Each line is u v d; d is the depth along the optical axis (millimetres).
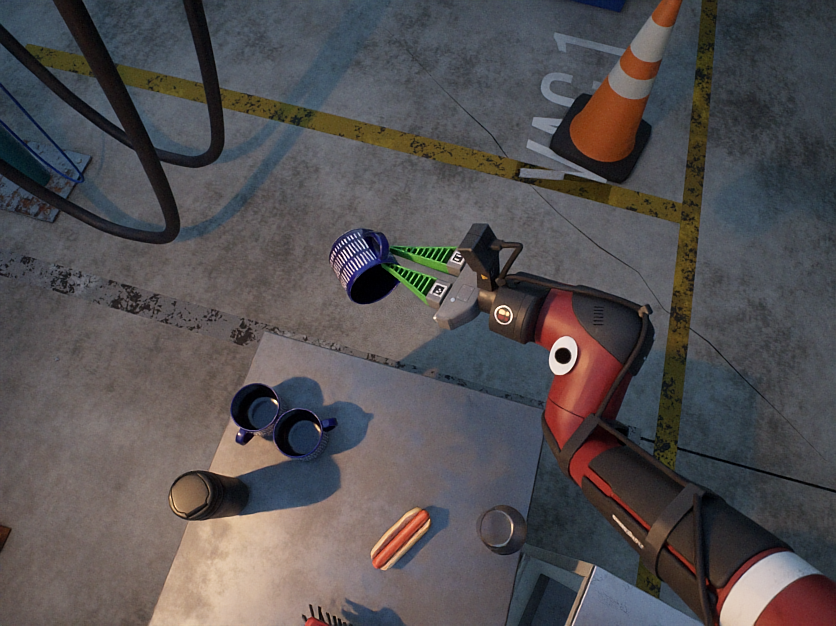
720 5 2542
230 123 2184
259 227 2019
